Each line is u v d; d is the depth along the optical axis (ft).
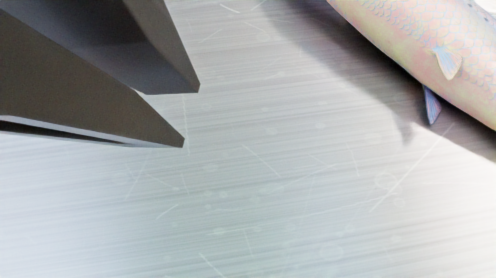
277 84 1.140
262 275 0.921
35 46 0.304
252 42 1.198
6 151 1.022
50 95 0.314
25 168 1.005
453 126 1.106
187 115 1.087
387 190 1.020
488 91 1.058
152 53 0.385
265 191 1.006
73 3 0.366
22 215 0.954
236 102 1.110
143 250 0.933
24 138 1.039
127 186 0.997
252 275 0.920
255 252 0.942
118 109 0.356
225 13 1.241
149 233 0.950
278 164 1.038
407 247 0.960
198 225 0.963
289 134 1.075
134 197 0.986
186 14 1.234
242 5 1.258
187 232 0.955
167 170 1.019
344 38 1.219
